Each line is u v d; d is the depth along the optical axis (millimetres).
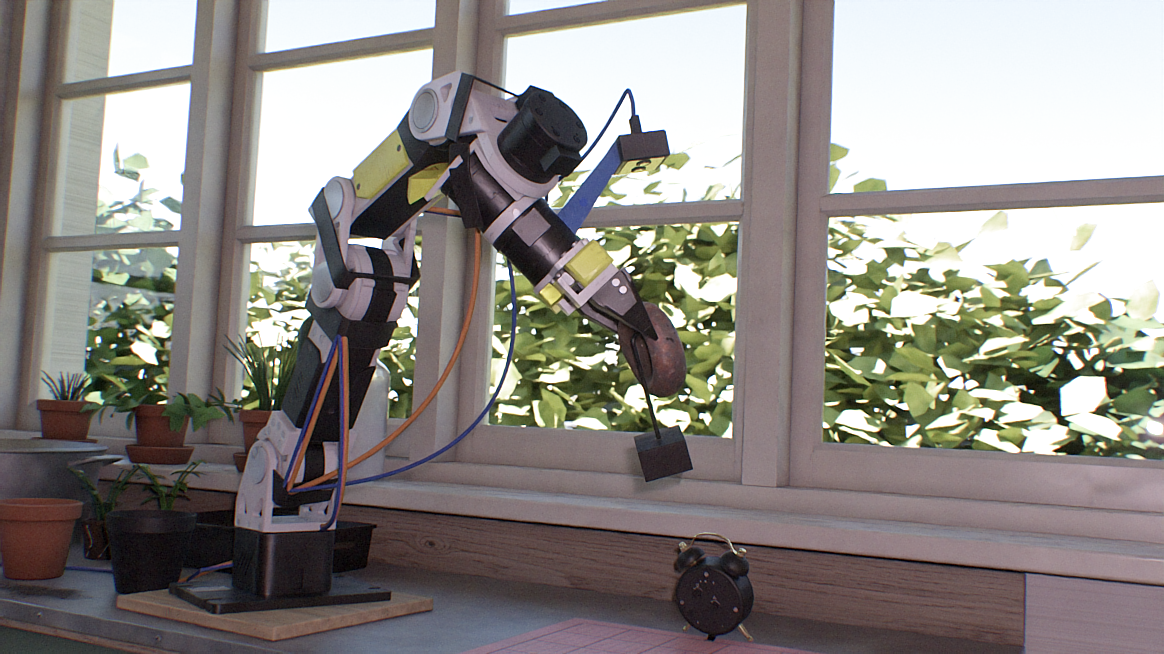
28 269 2033
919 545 1054
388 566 1388
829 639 1043
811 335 1329
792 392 1334
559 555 1294
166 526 1103
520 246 857
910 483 1260
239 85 1823
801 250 1345
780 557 1169
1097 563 981
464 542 1357
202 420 1569
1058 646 1071
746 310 1371
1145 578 963
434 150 901
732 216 1395
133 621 978
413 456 1525
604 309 825
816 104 1353
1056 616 1074
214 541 1277
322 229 990
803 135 1357
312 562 1047
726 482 1336
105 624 987
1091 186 1199
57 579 1179
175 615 987
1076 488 1178
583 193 881
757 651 959
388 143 937
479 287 1562
